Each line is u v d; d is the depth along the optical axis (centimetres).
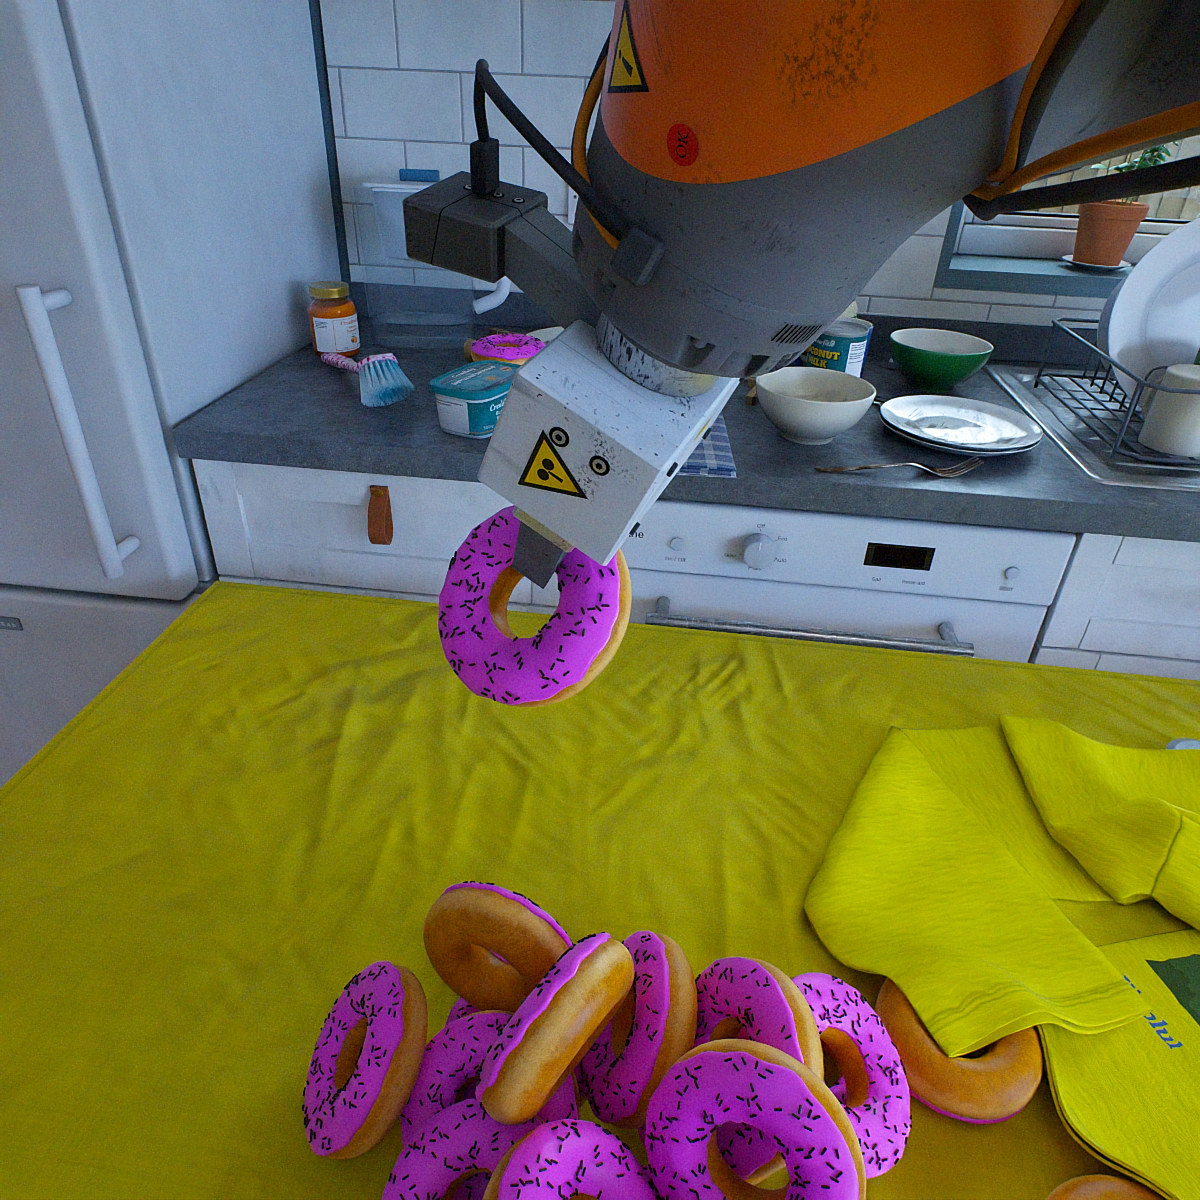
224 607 100.5
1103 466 103.2
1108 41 20.2
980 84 19.8
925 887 67.5
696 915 65.5
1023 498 94.9
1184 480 100.3
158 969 59.9
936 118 20.5
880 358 143.0
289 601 102.1
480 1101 41.9
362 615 100.1
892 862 69.2
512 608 113.4
